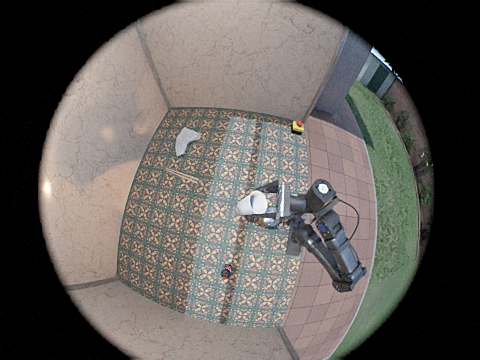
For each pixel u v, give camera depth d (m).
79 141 0.256
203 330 0.384
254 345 0.310
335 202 0.300
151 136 0.773
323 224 0.322
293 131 0.769
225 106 0.832
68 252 0.198
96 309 0.165
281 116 0.822
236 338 0.359
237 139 0.764
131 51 0.265
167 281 0.535
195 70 0.556
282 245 0.598
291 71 0.481
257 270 0.565
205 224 0.627
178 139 0.762
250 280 0.550
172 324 0.361
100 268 0.390
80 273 0.234
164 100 0.766
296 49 0.345
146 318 0.322
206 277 0.552
